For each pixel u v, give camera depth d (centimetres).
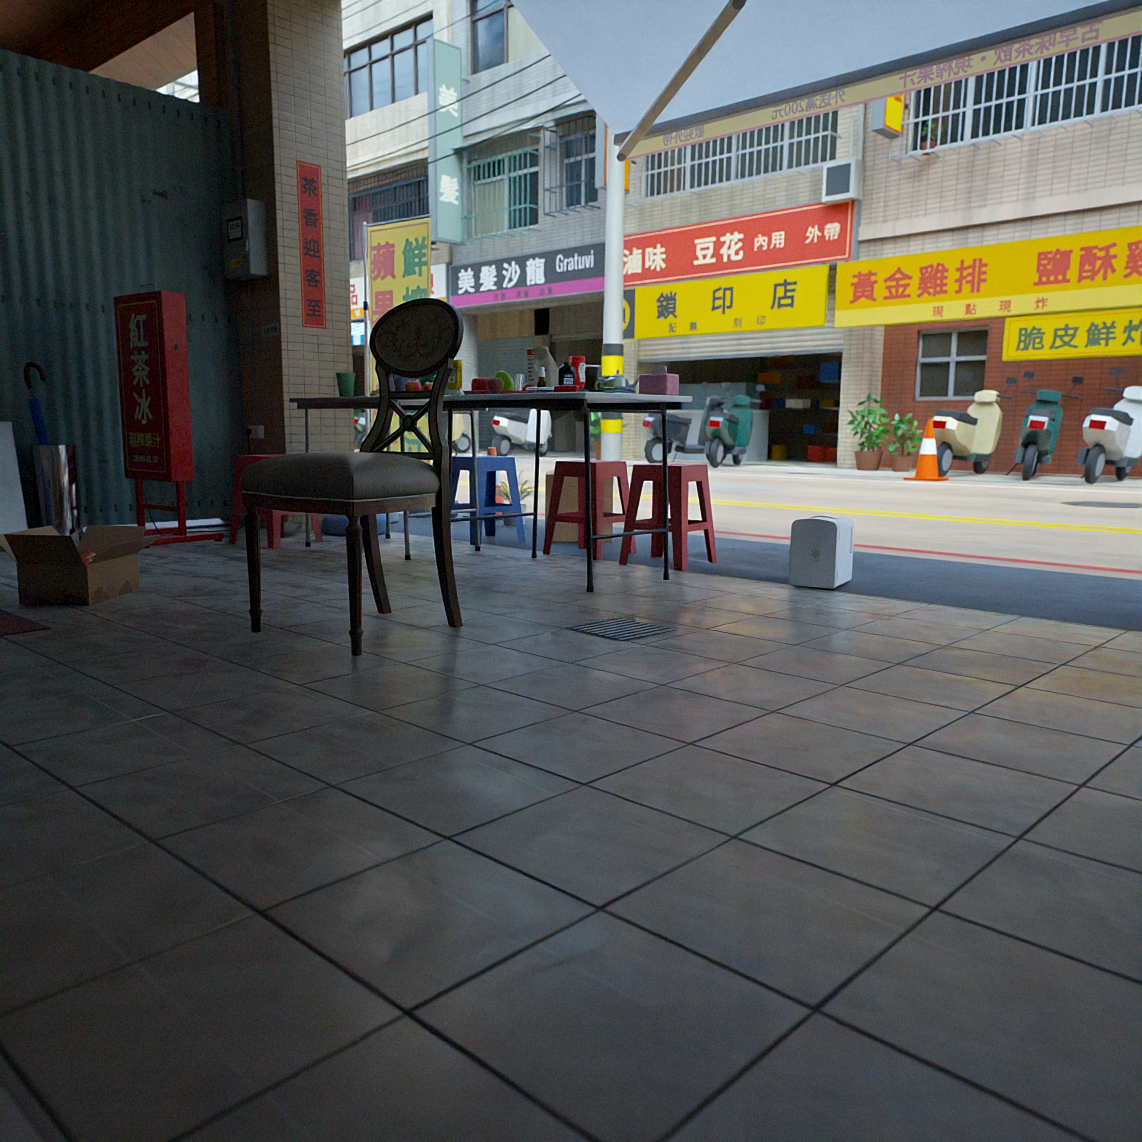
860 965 110.4
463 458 496.8
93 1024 98.9
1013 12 413.0
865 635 284.7
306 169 523.7
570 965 109.6
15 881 129.3
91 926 117.8
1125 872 134.8
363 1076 91.1
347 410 557.3
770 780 167.3
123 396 489.3
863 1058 94.4
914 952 113.4
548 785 163.9
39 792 159.8
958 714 207.2
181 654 254.0
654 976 107.6
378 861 135.1
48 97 476.6
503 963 109.8
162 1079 90.8
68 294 492.0
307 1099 88.1
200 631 282.0
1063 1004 104.0
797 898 125.6
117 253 507.0
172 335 463.0
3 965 109.6
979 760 178.8
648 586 367.9
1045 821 151.5
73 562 317.3
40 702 210.3
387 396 295.6
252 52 513.2
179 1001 102.7
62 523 473.3
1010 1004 103.7
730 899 125.1
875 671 242.8
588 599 339.1
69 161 485.7
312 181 526.9
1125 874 134.2
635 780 166.4
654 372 380.3
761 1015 100.8
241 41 519.3
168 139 520.1
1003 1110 87.9
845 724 199.2
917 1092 89.9
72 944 113.8
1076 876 133.3
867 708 210.7
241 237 518.7
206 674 234.1
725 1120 85.8
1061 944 115.8
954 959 112.1
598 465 439.0
